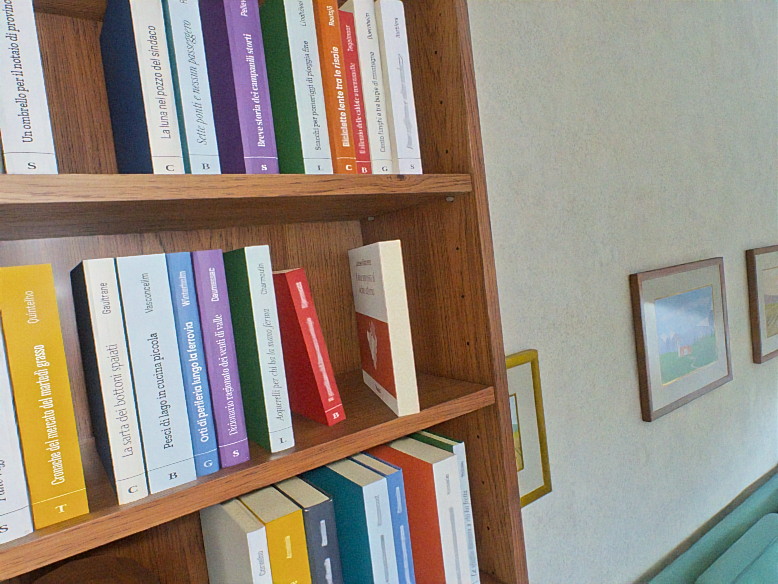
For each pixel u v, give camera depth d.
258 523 0.511
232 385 0.490
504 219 1.112
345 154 0.561
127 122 0.534
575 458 1.234
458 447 0.656
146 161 0.482
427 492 0.639
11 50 0.400
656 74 1.486
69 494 0.414
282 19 0.543
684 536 1.520
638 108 1.427
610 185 1.342
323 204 0.605
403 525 0.599
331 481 0.628
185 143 0.474
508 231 1.119
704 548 1.411
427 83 0.692
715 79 1.699
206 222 0.648
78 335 0.638
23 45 0.405
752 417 1.805
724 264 1.707
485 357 0.668
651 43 1.474
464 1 0.642
